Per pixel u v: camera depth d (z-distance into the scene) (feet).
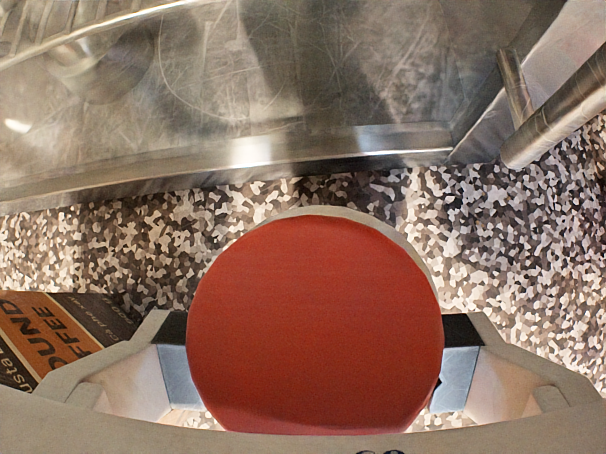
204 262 0.903
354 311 0.237
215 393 0.233
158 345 0.256
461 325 0.281
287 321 0.238
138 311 0.893
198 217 0.918
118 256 0.914
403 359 0.231
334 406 0.229
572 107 0.265
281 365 0.234
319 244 0.243
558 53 0.386
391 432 0.225
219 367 0.235
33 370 0.412
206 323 0.240
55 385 0.191
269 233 0.246
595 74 0.221
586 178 0.889
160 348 0.256
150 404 0.252
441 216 0.893
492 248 0.877
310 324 0.237
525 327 0.846
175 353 0.257
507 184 0.896
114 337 0.693
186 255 0.907
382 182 0.910
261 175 0.818
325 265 0.242
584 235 0.868
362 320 0.236
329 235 0.244
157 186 0.815
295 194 0.915
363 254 0.241
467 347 0.254
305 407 0.229
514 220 0.883
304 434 0.227
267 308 0.239
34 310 0.545
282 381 0.232
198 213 0.920
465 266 0.874
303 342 0.235
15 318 0.477
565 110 0.275
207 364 0.236
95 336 0.636
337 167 0.809
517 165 0.404
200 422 0.848
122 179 0.762
